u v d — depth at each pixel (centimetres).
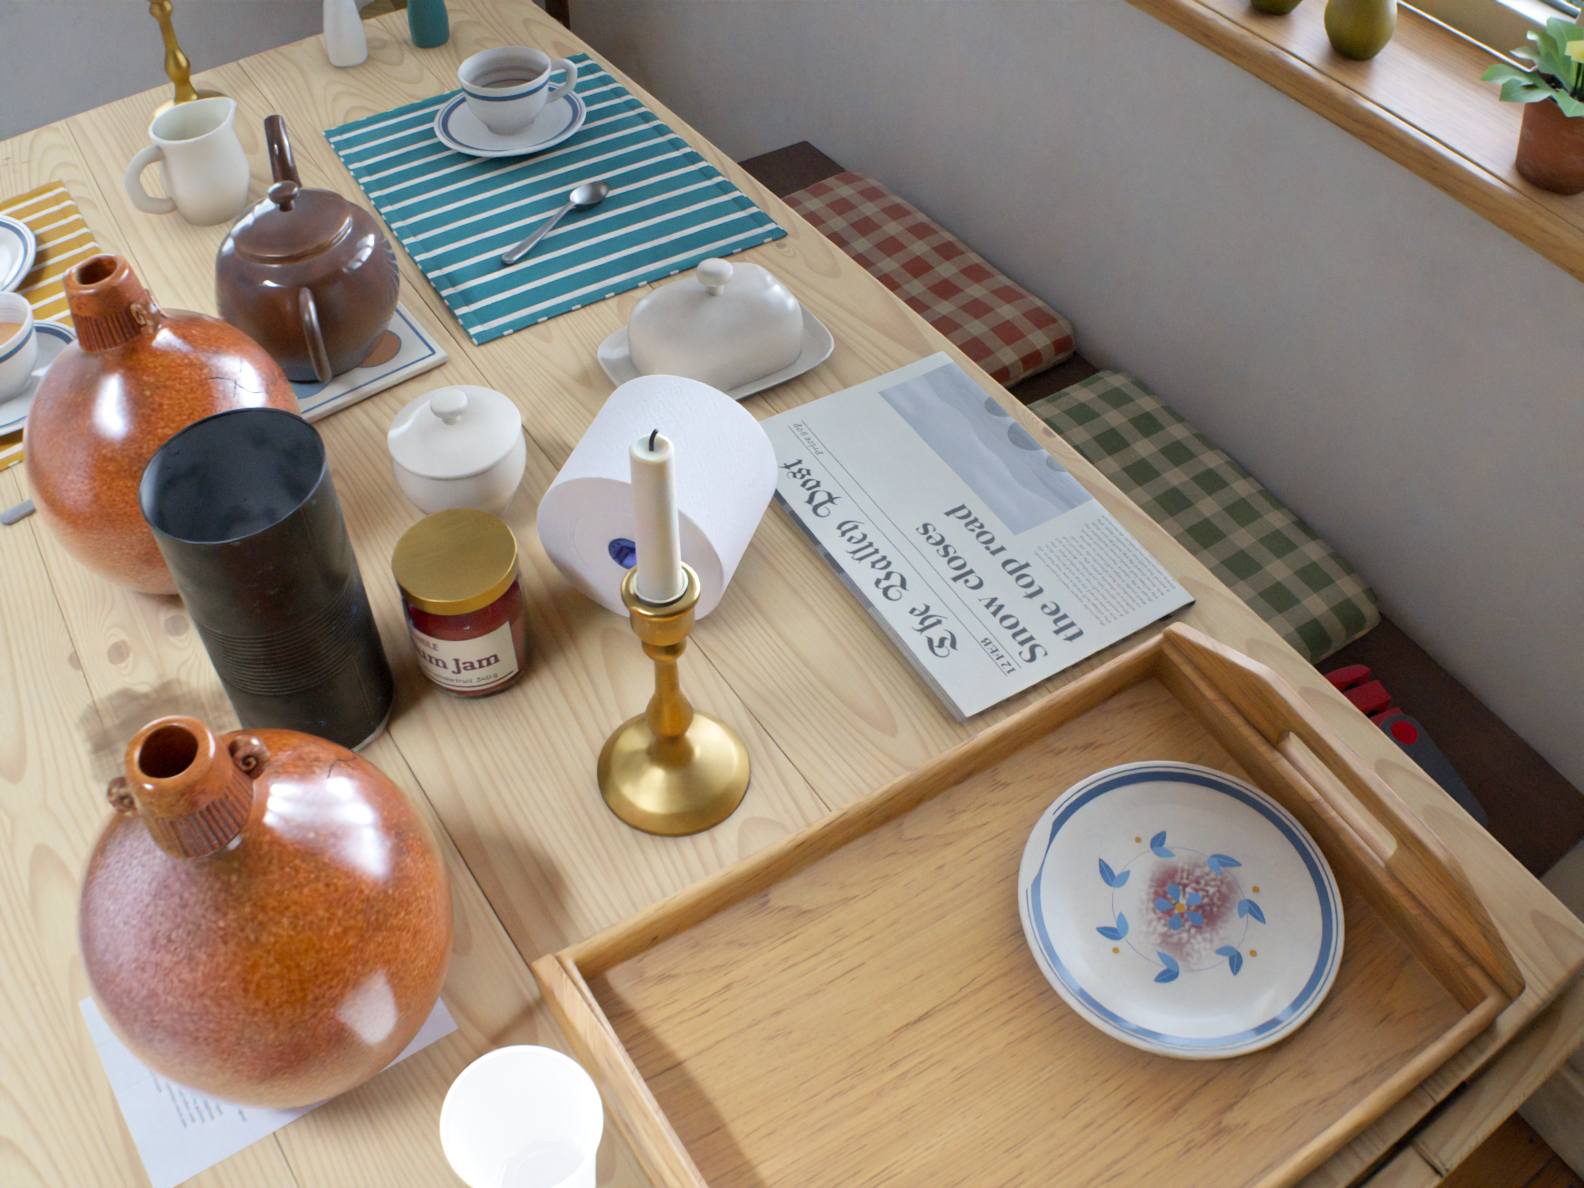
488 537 79.9
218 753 54.3
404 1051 69.4
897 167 173.0
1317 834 75.9
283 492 76.8
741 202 119.1
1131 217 140.5
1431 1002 70.0
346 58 136.3
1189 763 80.5
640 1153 62.8
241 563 67.0
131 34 209.0
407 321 107.1
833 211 165.7
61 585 90.3
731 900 74.1
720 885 72.4
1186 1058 66.8
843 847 76.8
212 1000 55.7
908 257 159.6
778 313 100.1
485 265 113.1
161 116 114.0
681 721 75.6
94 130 130.6
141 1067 68.2
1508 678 121.5
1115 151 138.0
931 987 71.3
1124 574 90.3
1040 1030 69.6
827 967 72.1
